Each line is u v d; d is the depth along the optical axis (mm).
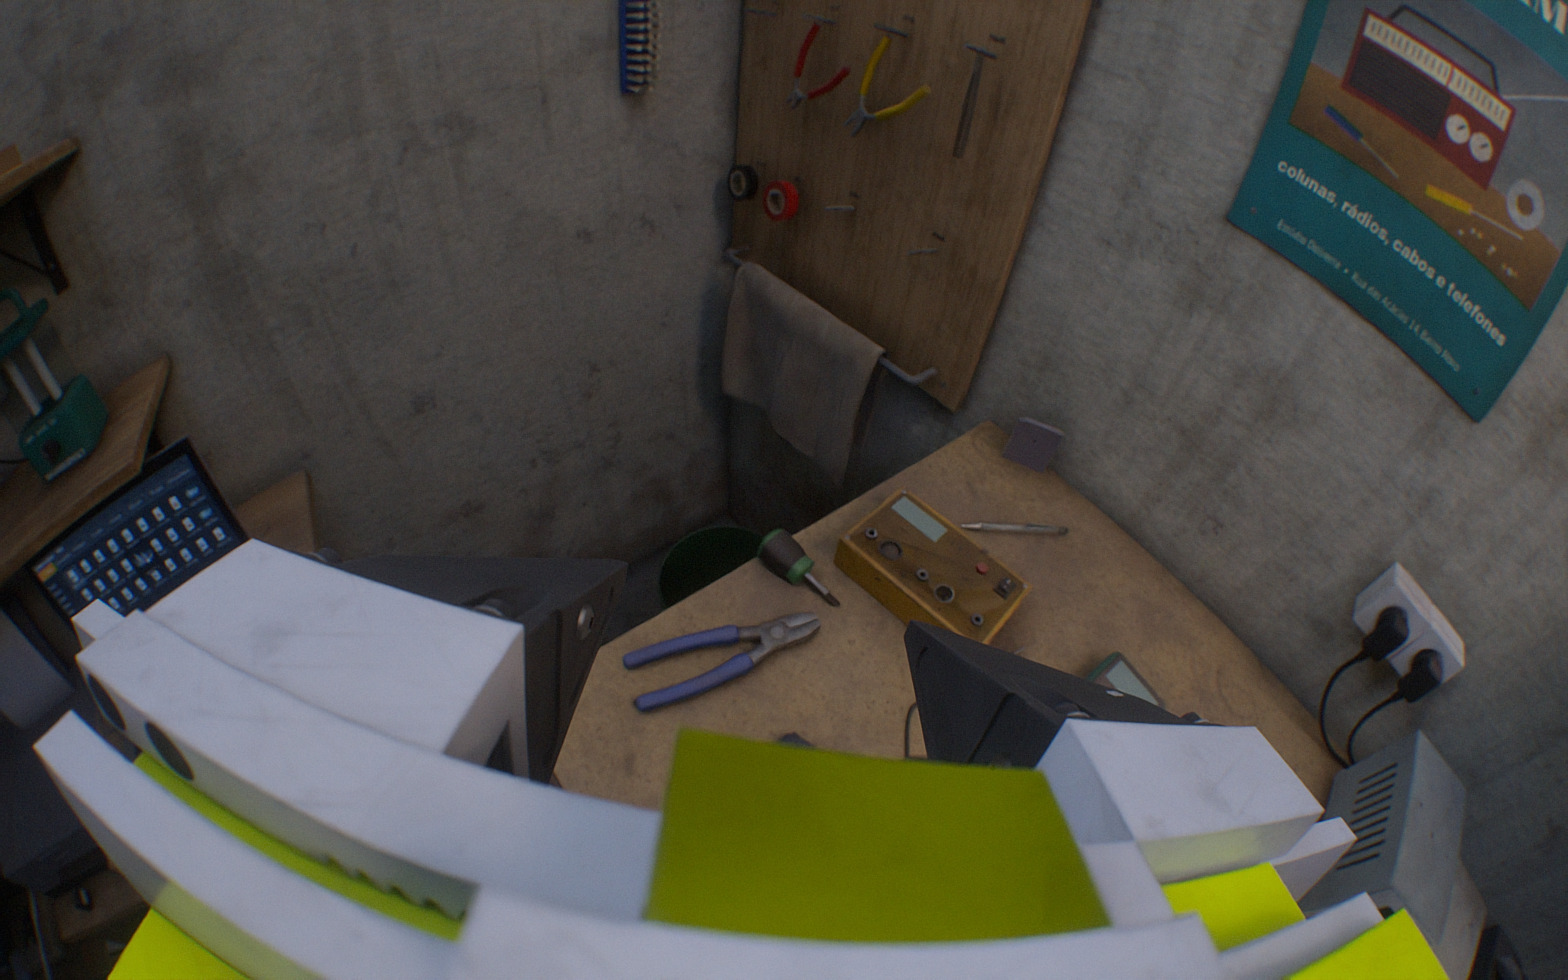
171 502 401
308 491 666
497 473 992
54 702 358
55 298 260
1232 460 466
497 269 739
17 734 286
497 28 492
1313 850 52
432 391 793
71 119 164
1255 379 413
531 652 61
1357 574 376
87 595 333
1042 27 387
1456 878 212
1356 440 343
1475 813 249
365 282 608
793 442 989
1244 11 246
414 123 514
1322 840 54
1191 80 323
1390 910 206
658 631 484
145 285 366
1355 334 311
